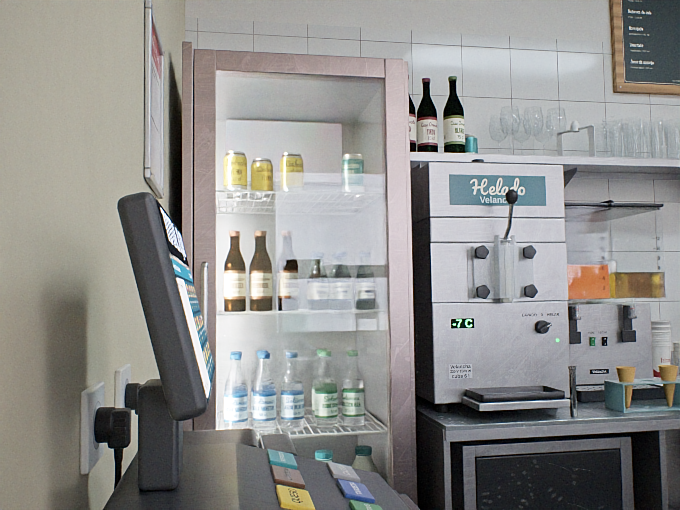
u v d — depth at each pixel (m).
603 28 2.561
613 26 2.544
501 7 2.492
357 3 2.394
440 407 1.813
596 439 1.765
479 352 1.809
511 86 2.475
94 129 0.720
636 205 2.064
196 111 1.619
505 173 1.858
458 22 2.457
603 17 2.565
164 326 0.454
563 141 2.497
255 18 2.324
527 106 2.481
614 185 2.521
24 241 0.471
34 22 0.497
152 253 0.456
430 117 2.246
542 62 2.504
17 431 0.454
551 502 1.731
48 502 0.531
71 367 0.611
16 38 0.454
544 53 2.508
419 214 1.907
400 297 1.677
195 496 0.528
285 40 2.335
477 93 2.449
